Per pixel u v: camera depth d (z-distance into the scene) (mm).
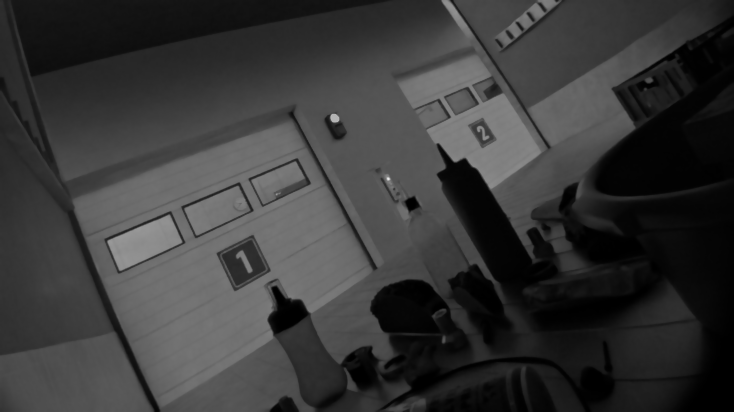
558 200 775
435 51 5998
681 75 767
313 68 4898
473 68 6641
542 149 2044
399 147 4937
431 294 595
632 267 363
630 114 1072
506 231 592
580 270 480
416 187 4788
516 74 2046
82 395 381
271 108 4418
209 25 4318
